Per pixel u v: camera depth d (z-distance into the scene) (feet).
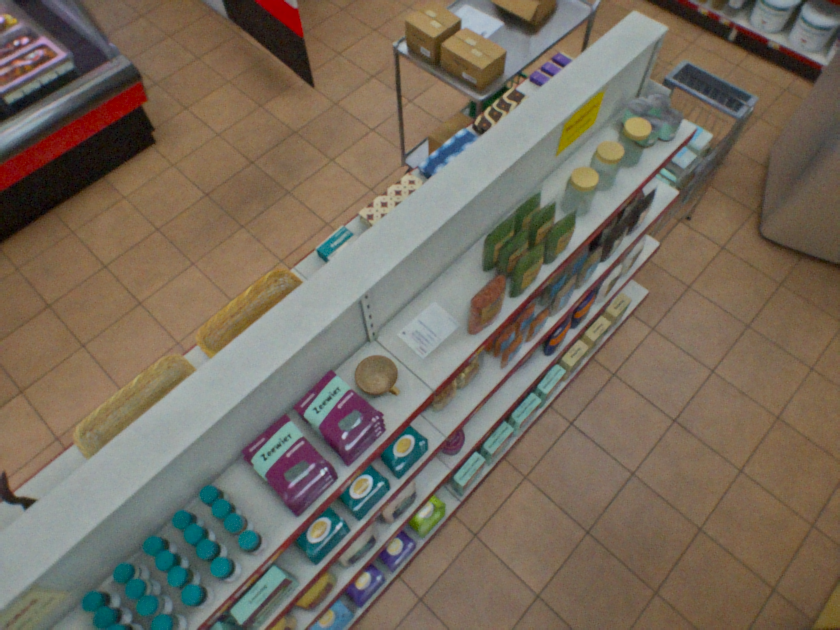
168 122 11.658
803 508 7.977
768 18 11.667
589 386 8.864
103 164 10.846
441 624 7.386
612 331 8.749
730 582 7.559
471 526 7.937
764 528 7.864
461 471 7.246
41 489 4.820
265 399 4.630
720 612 7.398
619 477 8.215
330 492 4.770
